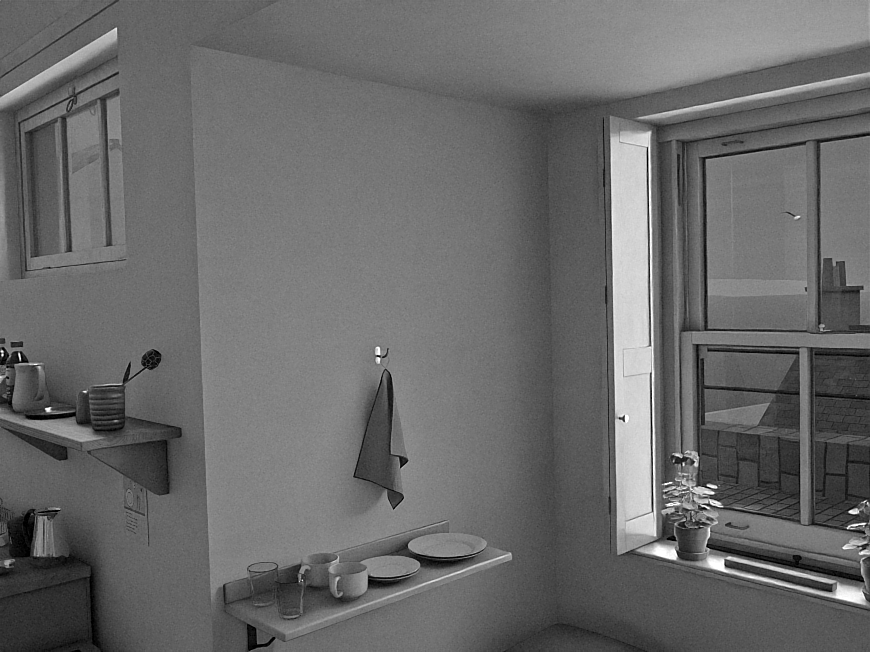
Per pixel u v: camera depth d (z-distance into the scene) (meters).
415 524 2.328
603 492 2.462
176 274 1.938
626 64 2.098
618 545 2.440
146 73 1.999
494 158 2.531
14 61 2.633
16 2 2.629
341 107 2.130
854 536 2.247
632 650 2.380
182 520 1.978
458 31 1.798
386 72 2.115
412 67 2.075
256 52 1.913
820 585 2.140
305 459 2.069
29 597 2.240
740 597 2.301
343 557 2.139
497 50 1.948
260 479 1.981
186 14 1.844
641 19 1.749
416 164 2.312
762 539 2.435
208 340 1.882
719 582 2.345
